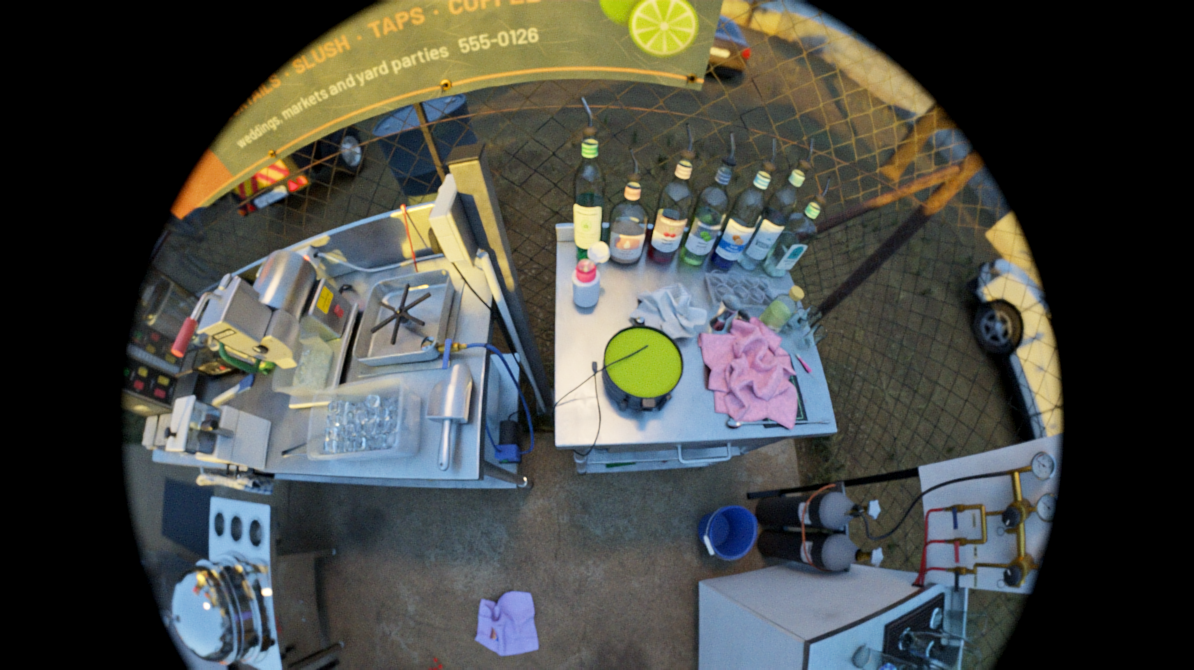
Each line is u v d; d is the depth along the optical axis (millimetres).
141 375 369
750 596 896
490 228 483
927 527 552
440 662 1182
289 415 616
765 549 1288
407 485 1221
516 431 1236
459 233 427
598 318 669
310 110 285
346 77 258
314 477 1207
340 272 723
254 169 338
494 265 580
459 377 646
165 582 708
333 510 1356
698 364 646
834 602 662
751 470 1471
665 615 1284
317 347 636
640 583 1326
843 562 808
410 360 638
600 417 600
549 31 274
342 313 628
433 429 617
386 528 1351
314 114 298
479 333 678
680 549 1369
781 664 559
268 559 834
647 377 567
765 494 1410
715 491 1442
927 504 569
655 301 651
